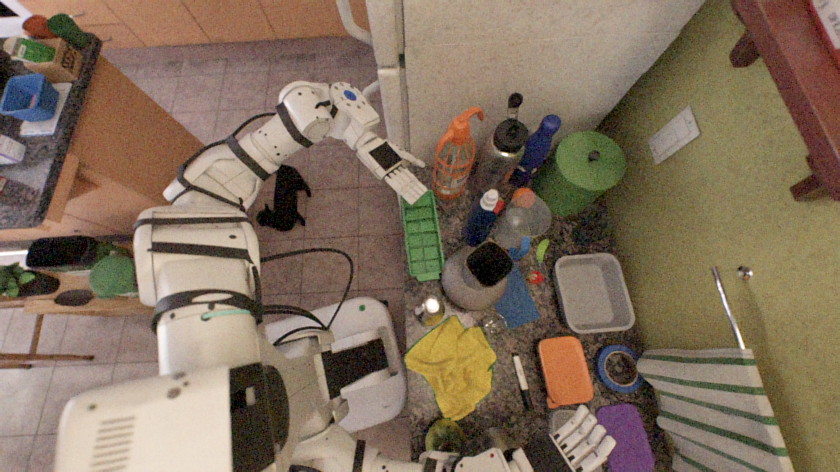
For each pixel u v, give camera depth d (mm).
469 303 714
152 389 224
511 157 676
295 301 1680
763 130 485
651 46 606
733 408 505
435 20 534
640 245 763
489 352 759
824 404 429
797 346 456
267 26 1934
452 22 539
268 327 1273
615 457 696
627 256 812
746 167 513
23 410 1545
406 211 891
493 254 659
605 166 736
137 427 211
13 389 1575
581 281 821
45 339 1646
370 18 529
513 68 641
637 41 593
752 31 366
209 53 2162
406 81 719
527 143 751
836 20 328
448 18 532
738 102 520
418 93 696
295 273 1726
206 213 468
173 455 214
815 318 434
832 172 303
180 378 236
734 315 499
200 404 231
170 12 1824
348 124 662
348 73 2142
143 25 1890
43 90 940
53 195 924
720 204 559
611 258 781
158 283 361
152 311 1560
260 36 1995
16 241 1720
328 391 702
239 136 2005
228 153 602
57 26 1019
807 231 438
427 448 671
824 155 308
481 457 521
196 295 344
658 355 642
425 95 703
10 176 910
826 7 336
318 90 627
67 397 1559
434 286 828
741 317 533
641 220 756
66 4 1754
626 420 718
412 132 830
